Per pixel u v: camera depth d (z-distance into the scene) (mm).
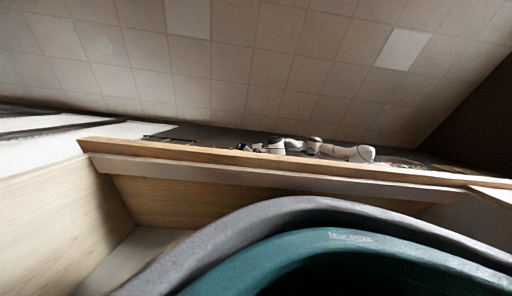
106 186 345
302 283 262
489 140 1808
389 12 1579
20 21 1621
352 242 195
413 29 1657
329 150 899
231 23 1631
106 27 1652
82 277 330
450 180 357
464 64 1858
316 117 2267
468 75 1929
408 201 405
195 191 381
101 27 1652
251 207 233
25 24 1636
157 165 308
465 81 1967
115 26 1643
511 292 160
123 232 426
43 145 1054
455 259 190
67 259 292
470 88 2018
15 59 1828
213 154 312
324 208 258
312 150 960
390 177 351
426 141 2461
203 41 1723
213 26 1646
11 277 221
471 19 1611
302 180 333
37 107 2008
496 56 1809
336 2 1535
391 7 1556
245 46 1748
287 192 383
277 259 161
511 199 316
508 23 1630
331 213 264
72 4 1543
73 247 299
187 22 1625
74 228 294
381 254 187
